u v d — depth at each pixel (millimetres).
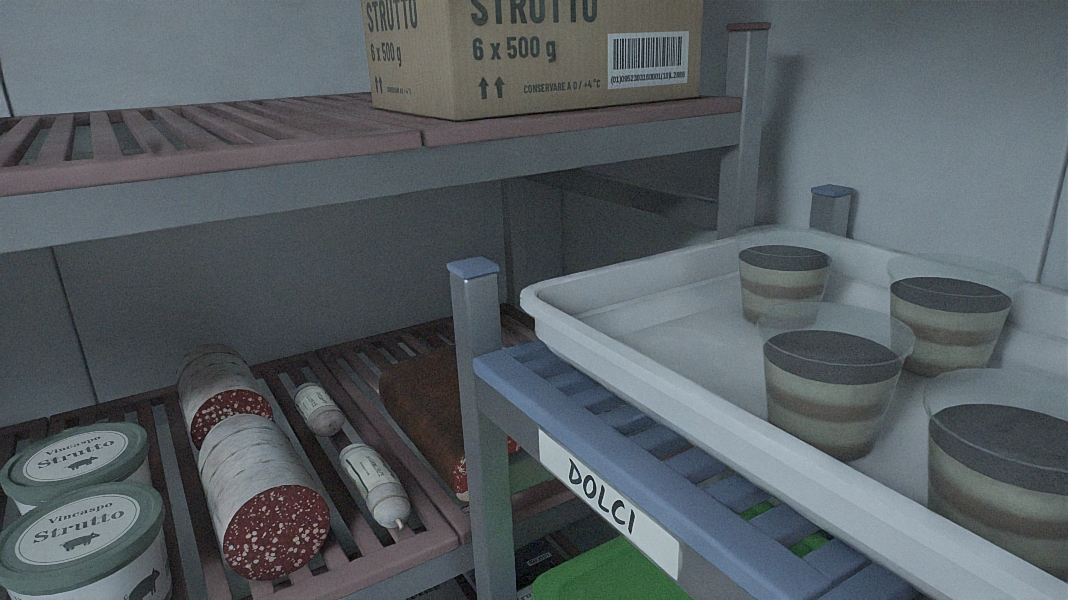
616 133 591
